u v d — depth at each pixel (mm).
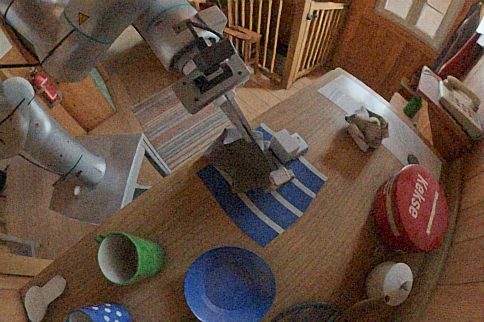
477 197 176
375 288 197
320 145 394
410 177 261
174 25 202
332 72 547
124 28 183
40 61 140
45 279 219
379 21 1154
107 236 210
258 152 308
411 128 427
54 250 965
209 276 263
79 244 278
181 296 247
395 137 407
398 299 161
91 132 1587
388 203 268
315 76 1955
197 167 371
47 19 105
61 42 133
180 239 299
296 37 1276
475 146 250
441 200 229
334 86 505
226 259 272
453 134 320
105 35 165
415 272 227
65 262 252
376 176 351
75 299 214
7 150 180
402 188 252
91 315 146
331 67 2056
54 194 480
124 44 2682
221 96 266
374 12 1145
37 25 100
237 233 305
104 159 554
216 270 268
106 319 162
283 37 2335
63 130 368
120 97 1837
